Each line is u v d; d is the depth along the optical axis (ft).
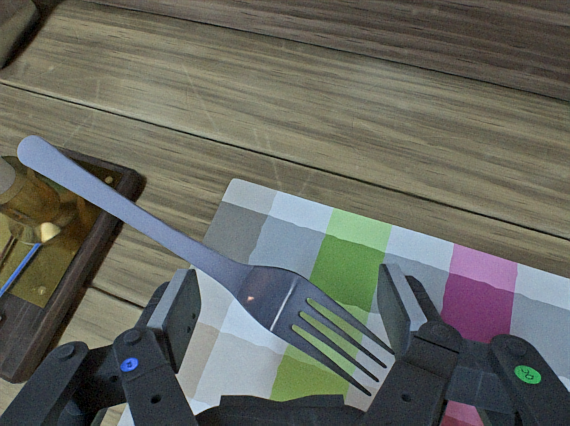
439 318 0.376
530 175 0.897
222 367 0.757
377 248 0.843
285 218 0.890
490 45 0.921
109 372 0.334
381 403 0.251
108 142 1.026
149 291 0.838
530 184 0.887
